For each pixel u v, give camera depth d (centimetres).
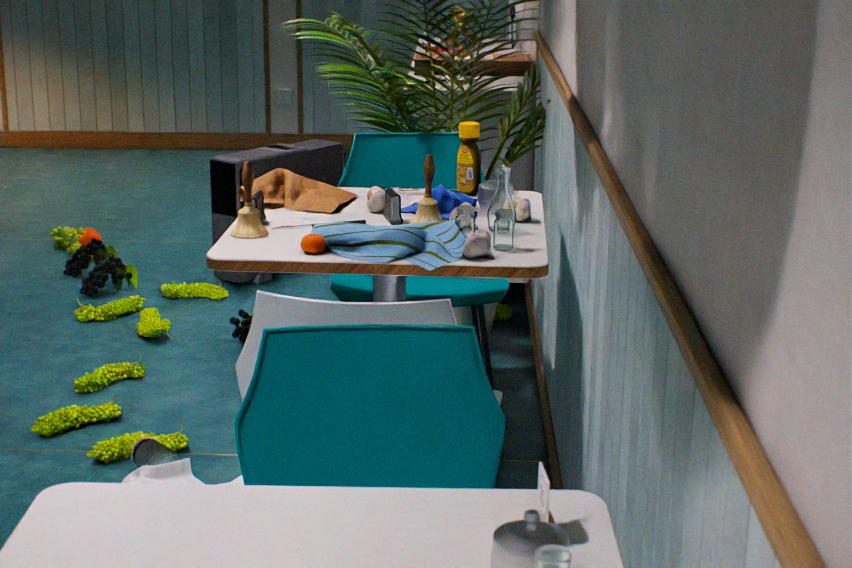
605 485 223.7
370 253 268.3
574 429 285.2
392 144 375.5
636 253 177.8
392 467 211.3
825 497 92.1
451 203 305.0
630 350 194.4
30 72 770.6
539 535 136.9
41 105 775.9
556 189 351.2
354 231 271.9
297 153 518.7
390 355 208.7
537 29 458.2
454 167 376.3
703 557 133.7
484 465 209.7
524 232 289.6
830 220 92.1
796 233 101.5
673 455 153.9
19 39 765.2
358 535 152.4
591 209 256.0
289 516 156.9
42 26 762.5
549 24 400.0
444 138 375.5
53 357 429.2
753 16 117.6
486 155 466.1
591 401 250.1
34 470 344.8
